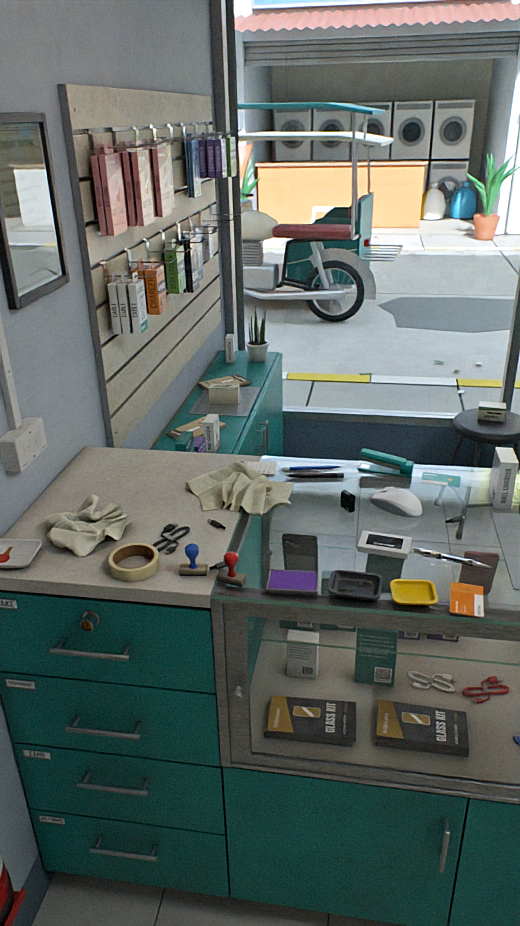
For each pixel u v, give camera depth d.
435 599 1.165
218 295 3.068
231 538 1.369
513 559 1.280
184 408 2.584
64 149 1.570
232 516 1.439
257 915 1.646
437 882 1.457
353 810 1.399
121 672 1.328
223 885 1.582
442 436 3.401
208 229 2.678
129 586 1.231
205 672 1.293
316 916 1.642
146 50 2.058
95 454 1.716
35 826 1.595
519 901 1.441
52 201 1.501
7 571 1.279
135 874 1.617
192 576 1.254
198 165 2.476
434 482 1.554
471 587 1.210
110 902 1.680
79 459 1.693
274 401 3.012
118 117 1.823
